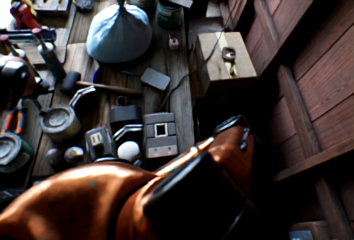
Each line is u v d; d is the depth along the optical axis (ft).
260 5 5.737
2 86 1.343
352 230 3.229
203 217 0.895
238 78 4.722
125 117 3.330
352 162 3.255
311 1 3.657
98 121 3.363
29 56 3.718
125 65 3.960
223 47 5.053
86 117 3.370
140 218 1.114
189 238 0.883
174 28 4.597
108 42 3.574
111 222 1.313
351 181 3.266
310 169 3.765
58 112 2.969
